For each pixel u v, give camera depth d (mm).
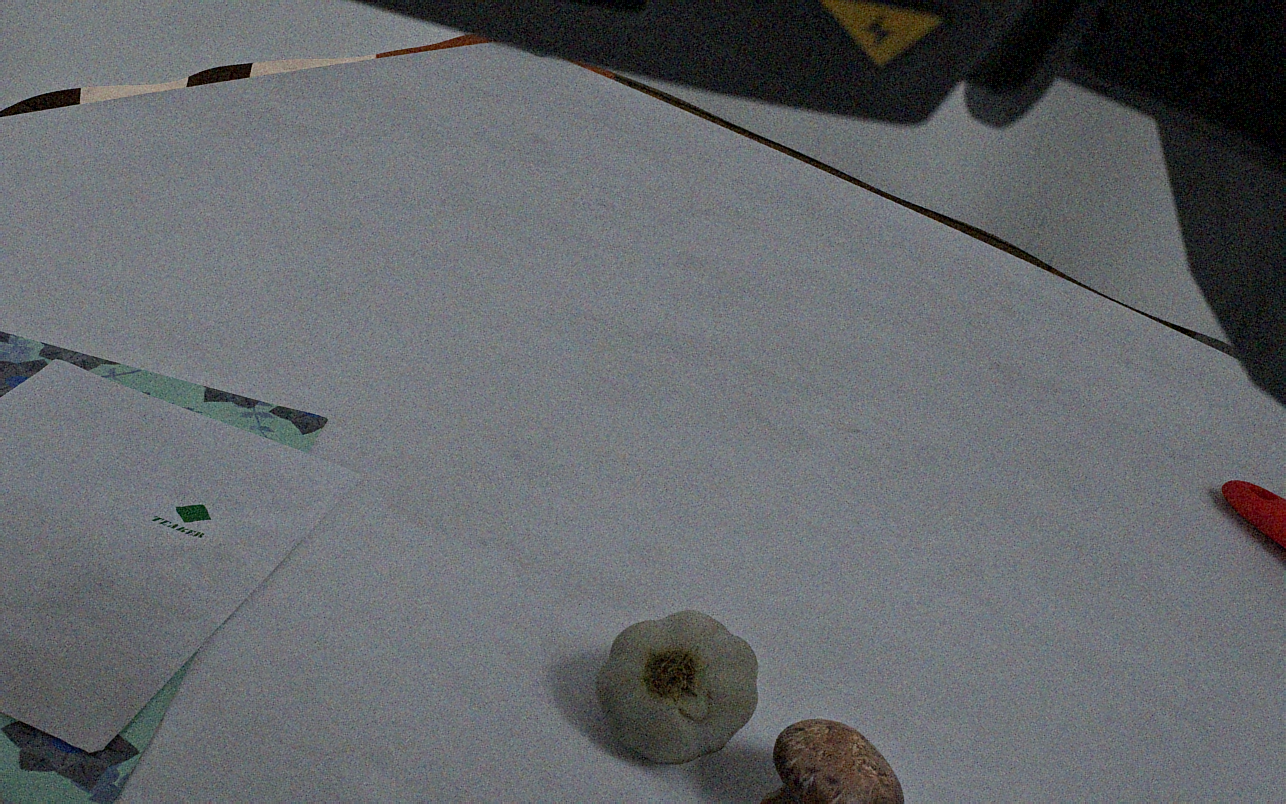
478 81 1104
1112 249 949
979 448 744
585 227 901
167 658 509
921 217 1020
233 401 664
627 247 886
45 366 663
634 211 936
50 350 675
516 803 482
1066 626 618
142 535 568
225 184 868
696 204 965
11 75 908
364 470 636
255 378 686
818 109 145
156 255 776
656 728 494
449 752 498
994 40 125
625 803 489
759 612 594
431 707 516
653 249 890
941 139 1019
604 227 906
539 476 655
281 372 695
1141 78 142
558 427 693
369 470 637
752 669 501
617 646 515
